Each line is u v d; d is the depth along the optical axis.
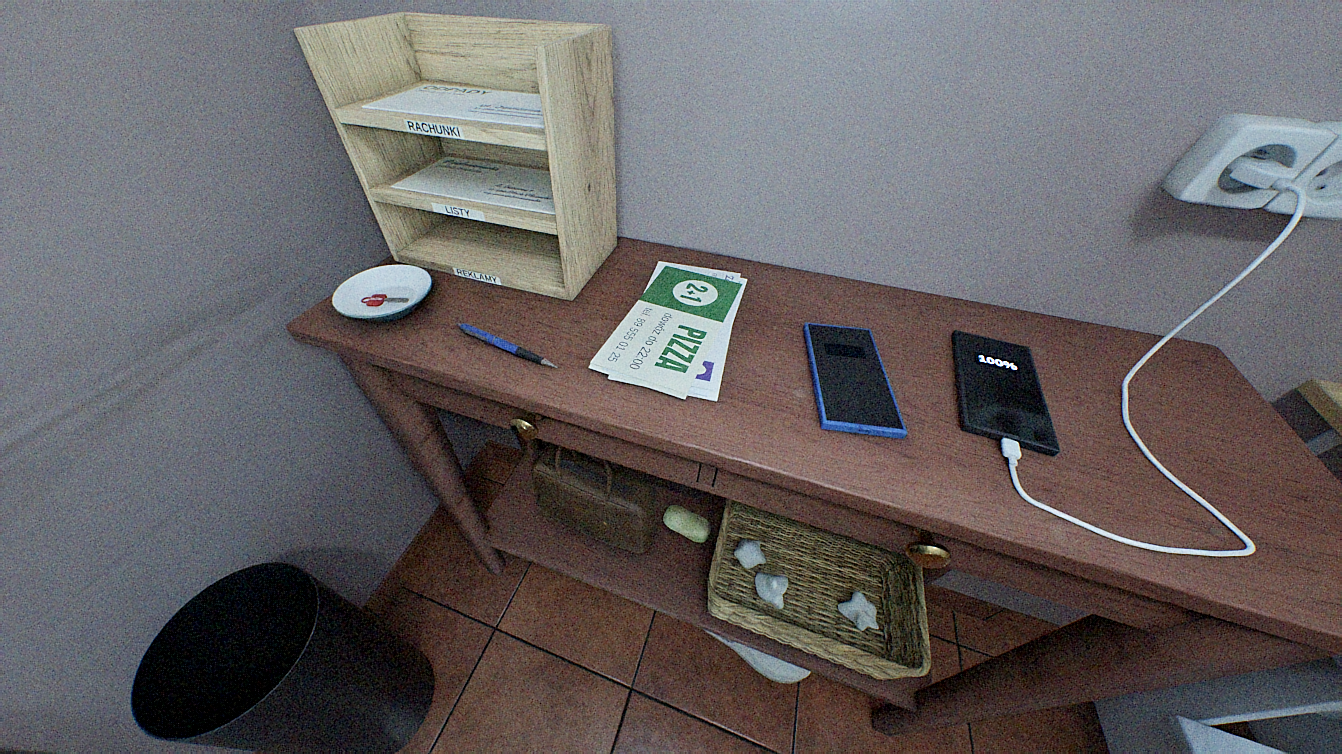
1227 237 0.421
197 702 0.591
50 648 0.488
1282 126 0.342
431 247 0.591
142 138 0.455
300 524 0.750
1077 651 0.466
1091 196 0.435
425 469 0.721
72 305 0.439
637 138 0.549
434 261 0.566
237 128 0.528
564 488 0.830
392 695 0.746
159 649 0.556
